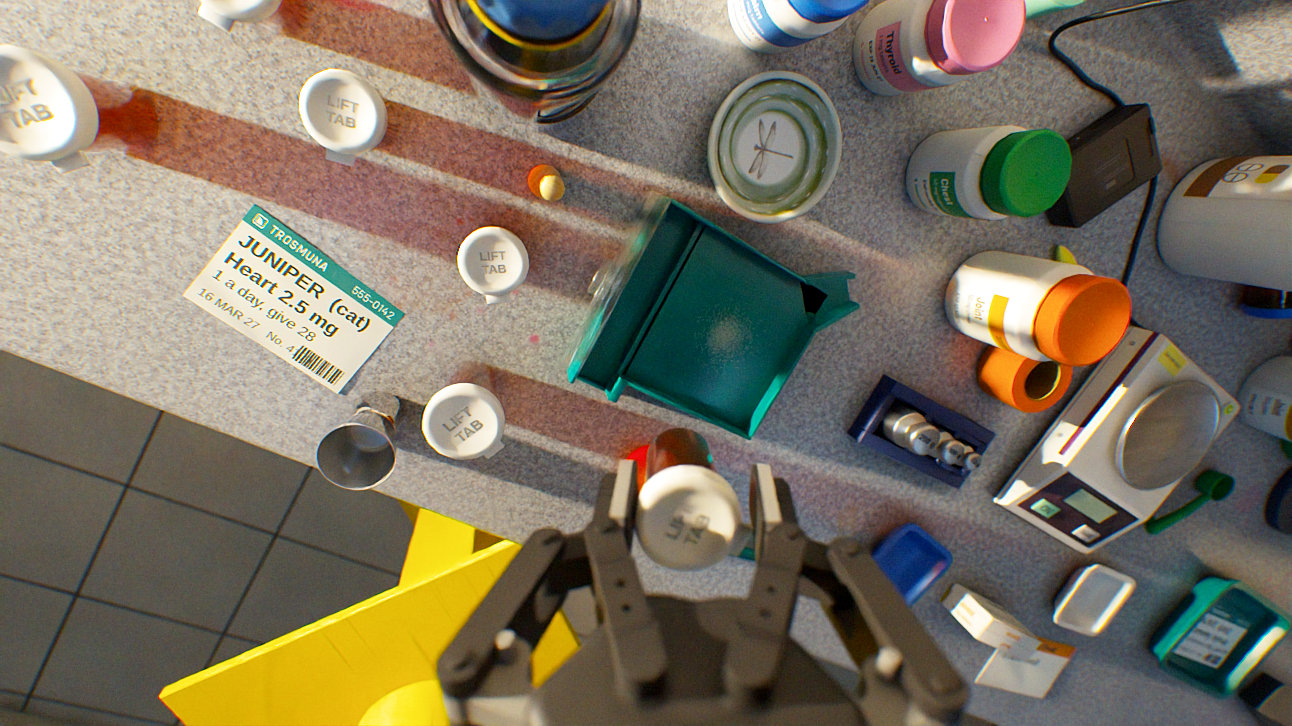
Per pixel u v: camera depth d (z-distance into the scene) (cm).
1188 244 48.9
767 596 16.4
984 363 50.9
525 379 43.0
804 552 18.9
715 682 14.7
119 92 32.5
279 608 141.0
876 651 16.4
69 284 34.9
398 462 42.9
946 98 43.2
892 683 15.3
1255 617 74.0
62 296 35.0
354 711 56.2
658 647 14.6
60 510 123.0
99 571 128.7
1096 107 46.2
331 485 134.1
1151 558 65.9
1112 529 57.6
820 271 45.5
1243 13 40.7
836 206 44.0
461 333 40.9
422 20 34.5
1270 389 57.8
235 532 132.6
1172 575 67.8
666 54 38.0
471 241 33.4
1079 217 46.0
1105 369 53.1
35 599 127.6
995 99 44.1
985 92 43.7
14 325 34.9
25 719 134.3
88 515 124.5
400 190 37.2
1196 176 48.9
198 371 37.9
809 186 41.6
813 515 53.1
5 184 32.7
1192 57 46.2
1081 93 45.5
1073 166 44.4
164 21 31.9
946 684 14.3
